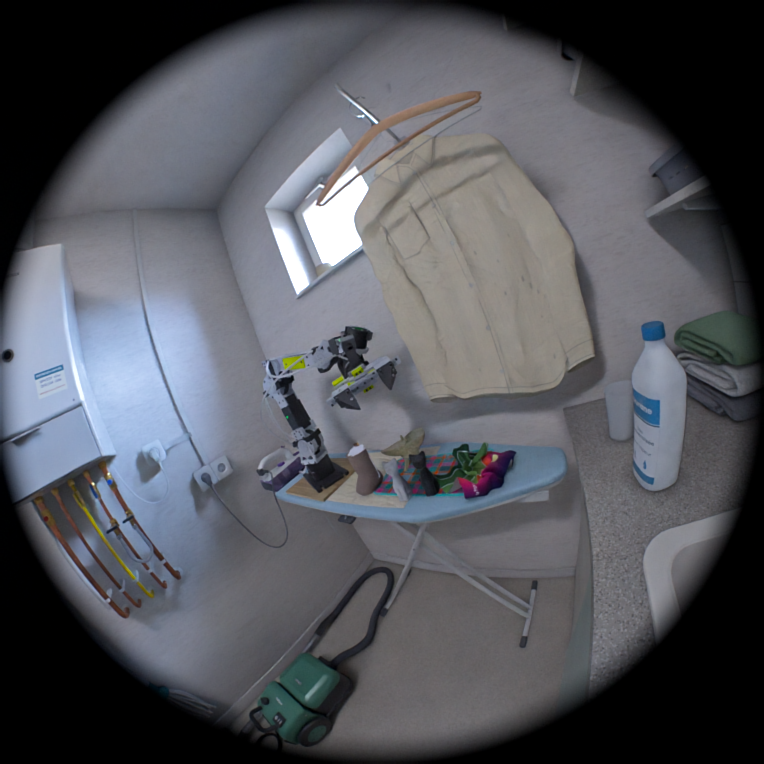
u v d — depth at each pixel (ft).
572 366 1.431
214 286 3.324
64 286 1.016
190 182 2.467
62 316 1.004
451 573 3.394
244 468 3.116
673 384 0.536
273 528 3.143
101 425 1.546
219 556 2.367
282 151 2.353
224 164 2.537
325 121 1.927
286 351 3.525
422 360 2.016
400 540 3.759
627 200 0.980
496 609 2.358
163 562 1.622
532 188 1.139
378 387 2.865
